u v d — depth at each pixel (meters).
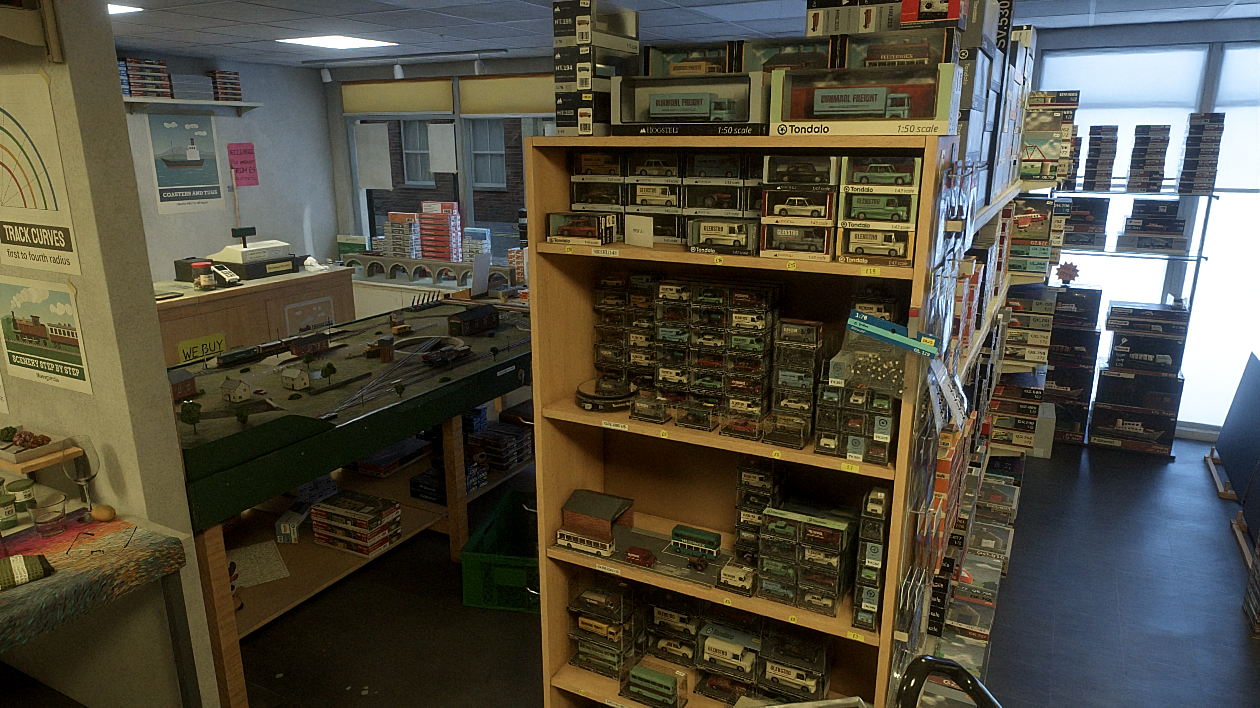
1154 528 3.889
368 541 3.197
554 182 1.743
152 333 2.173
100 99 1.985
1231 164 4.656
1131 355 4.700
